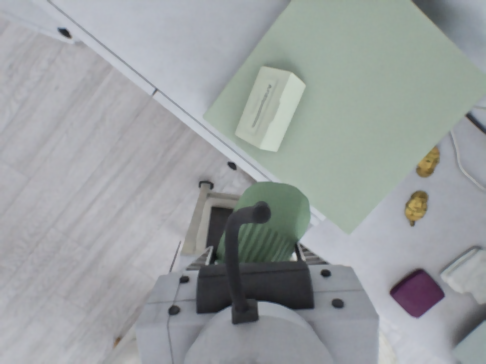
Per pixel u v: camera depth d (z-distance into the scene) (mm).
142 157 1562
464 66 532
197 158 1574
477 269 871
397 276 879
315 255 266
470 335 883
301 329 156
